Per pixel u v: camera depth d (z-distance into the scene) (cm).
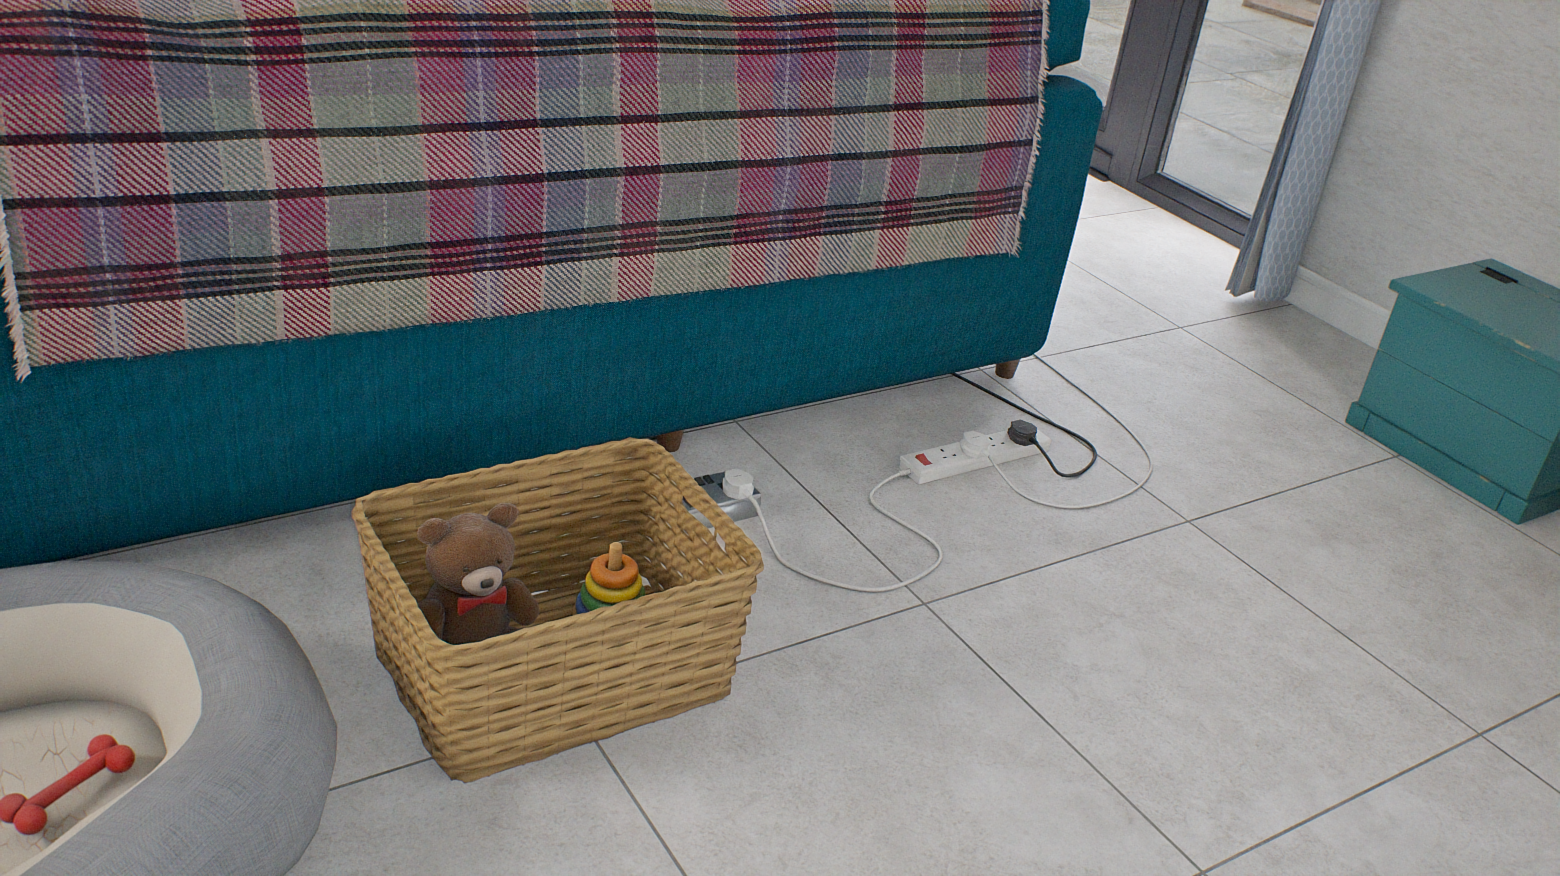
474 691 166.3
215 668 160.5
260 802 148.1
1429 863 183.0
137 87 171.5
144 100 172.1
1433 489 269.4
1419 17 300.5
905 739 191.9
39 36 165.2
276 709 156.2
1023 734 195.6
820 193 229.9
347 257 190.9
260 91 180.1
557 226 206.2
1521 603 238.6
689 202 216.8
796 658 204.1
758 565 183.0
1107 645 215.3
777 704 195.1
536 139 199.8
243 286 185.0
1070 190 263.5
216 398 192.2
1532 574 247.0
